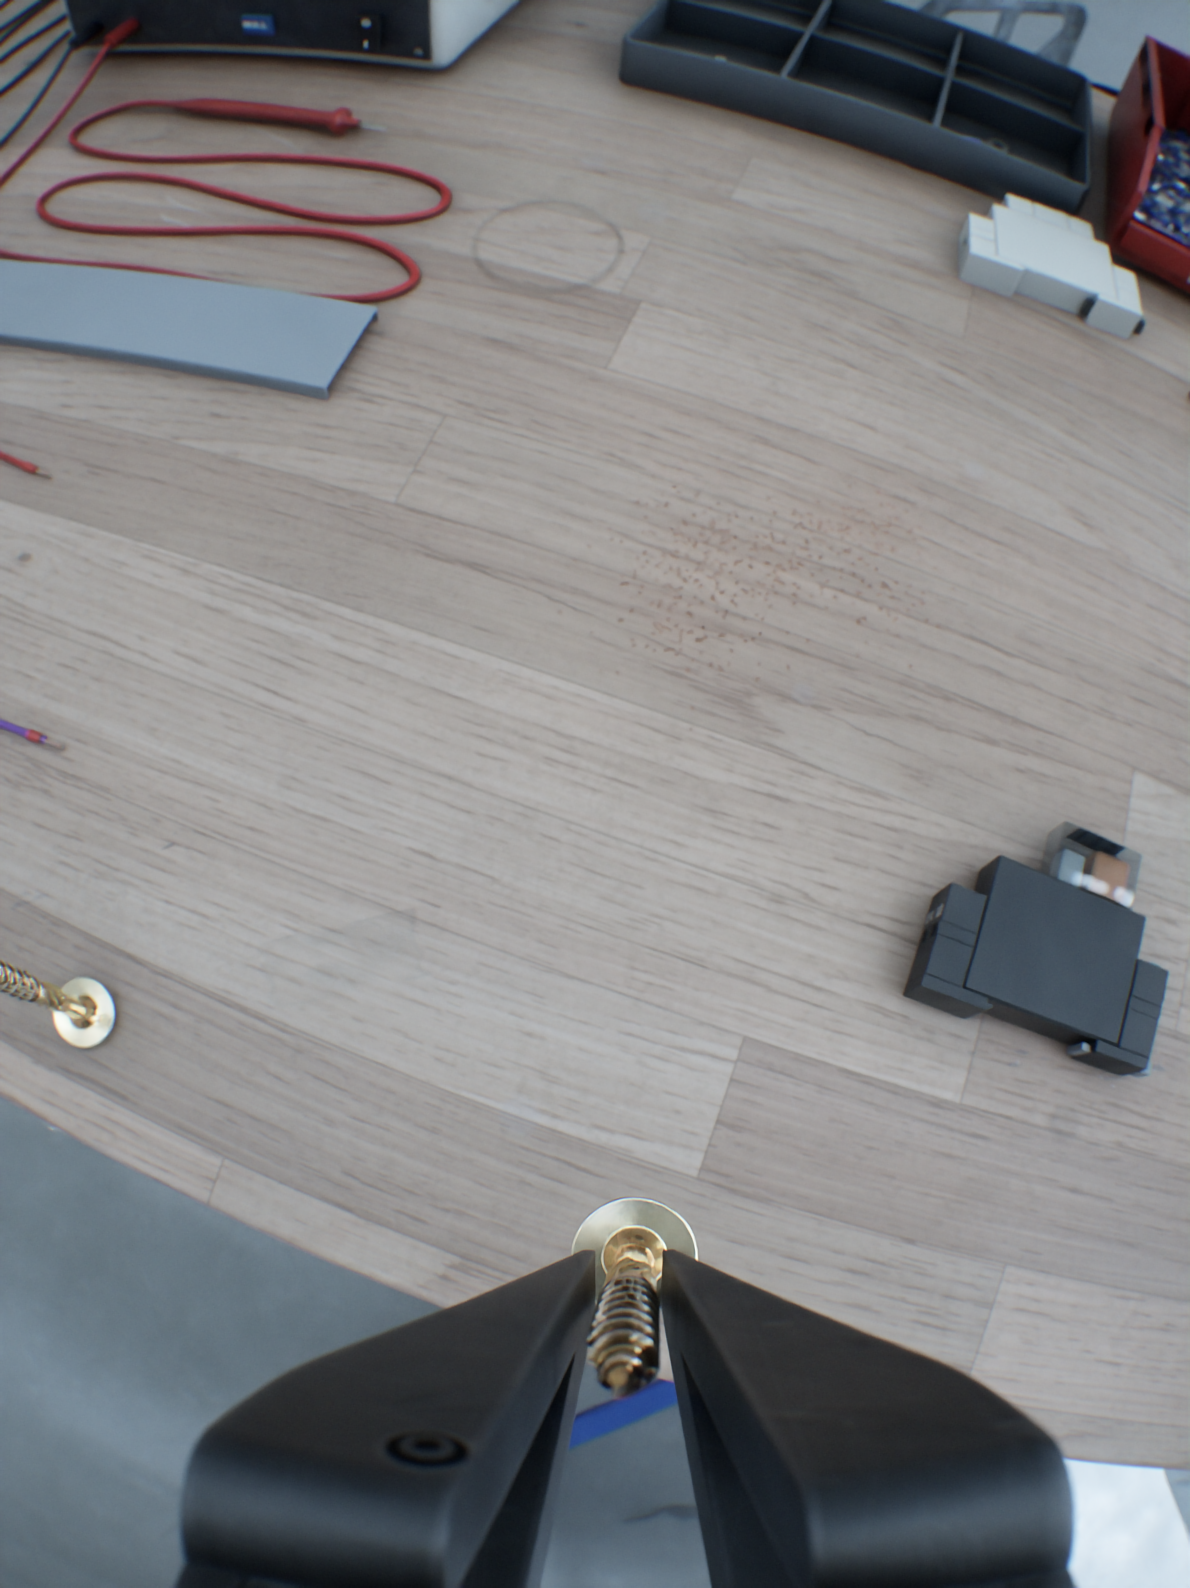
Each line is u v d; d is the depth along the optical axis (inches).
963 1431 2.53
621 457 13.91
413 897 11.64
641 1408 32.91
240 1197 10.31
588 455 13.88
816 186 16.58
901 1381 3.02
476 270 15.04
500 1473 2.84
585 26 18.27
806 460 14.18
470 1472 2.46
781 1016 11.54
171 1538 35.19
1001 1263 10.72
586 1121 10.97
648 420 14.18
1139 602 13.96
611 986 11.50
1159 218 16.52
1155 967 11.39
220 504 13.19
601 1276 6.31
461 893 11.70
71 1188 40.58
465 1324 3.75
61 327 13.85
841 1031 11.53
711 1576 3.53
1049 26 61.72
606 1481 38.54
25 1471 35.20
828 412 14.54
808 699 12.89
